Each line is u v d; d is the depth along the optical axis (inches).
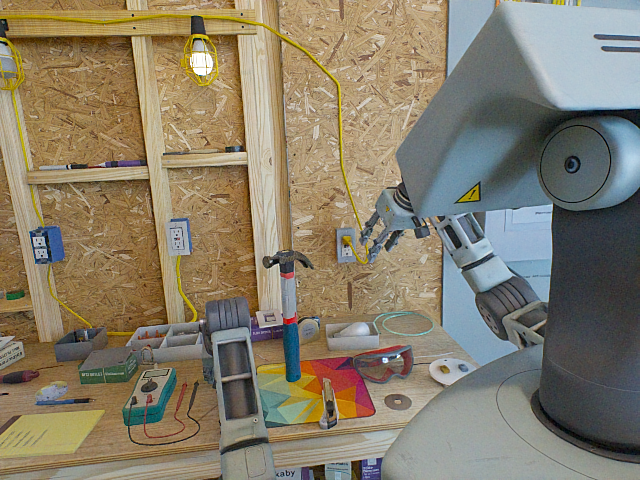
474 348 56.64
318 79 48.05
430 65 49.11
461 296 54.85
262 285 52.77
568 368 9.89
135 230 52.67
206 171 52.15
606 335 9.38
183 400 36.85
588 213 9.48
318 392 36.99
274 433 31.87
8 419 35.41
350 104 49.01
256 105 48.30
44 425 33.82
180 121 50.63
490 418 10.77
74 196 51.05
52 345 49.62
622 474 8.81
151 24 44.74
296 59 47.35
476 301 30.43
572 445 9.70
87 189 51.05
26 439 32.21
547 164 9.42
